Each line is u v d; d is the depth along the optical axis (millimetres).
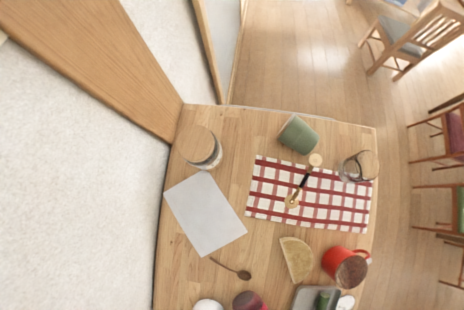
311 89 1420
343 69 1458
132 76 267
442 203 1077
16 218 100
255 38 1585
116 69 224
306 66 1479
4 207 90
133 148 323
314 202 435
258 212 438
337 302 336
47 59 115
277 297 380
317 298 368
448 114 829
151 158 400
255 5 1725
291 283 388
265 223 434
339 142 470
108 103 226
